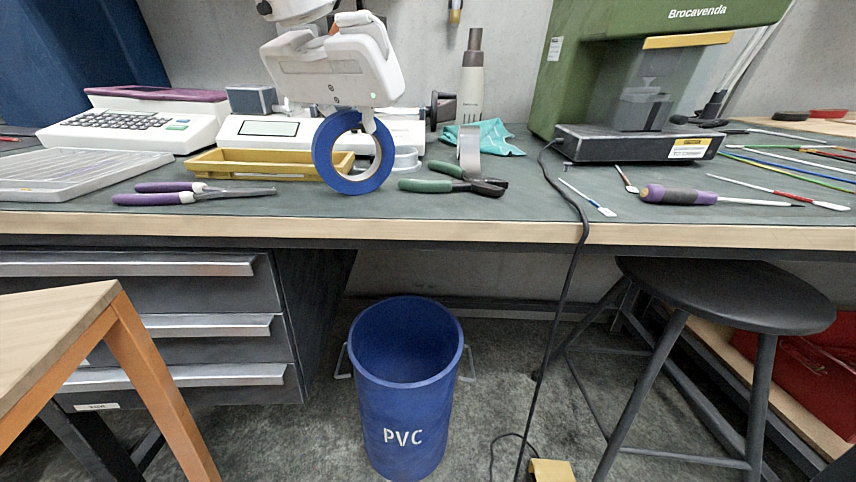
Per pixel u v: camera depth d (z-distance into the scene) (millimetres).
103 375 620
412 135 659
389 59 349
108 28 949
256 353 611
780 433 932
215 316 561
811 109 988
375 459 933
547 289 1403
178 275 489
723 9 520
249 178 548
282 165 529
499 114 1048
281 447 1018
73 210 436
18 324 350
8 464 1034
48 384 321
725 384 1057
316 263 727
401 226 432
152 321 555
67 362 339
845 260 478
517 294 1422
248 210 442
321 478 948
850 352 1097
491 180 512
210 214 432
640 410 1141
